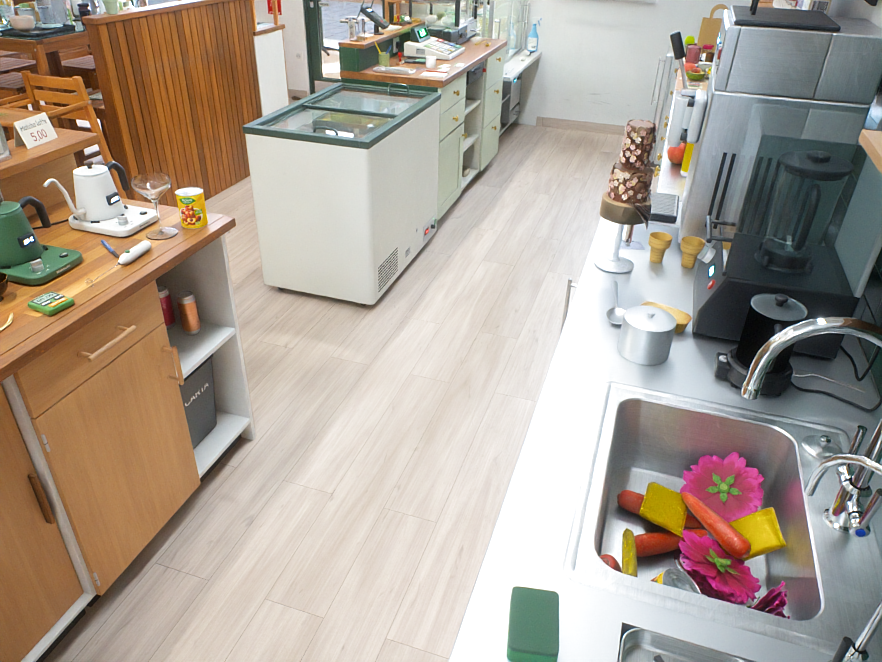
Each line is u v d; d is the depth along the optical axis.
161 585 2.007
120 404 1.791
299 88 6.958
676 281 1.792
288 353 3.055
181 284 2.267
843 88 1.610
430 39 4.370
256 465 2.444
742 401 1.356
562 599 0.956
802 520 1.116
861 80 1.591
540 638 0.868
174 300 2.316
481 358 3.062
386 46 4.106
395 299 3.499
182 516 2.233
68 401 1.616
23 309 1.584
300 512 2.261
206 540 2.152
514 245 4.099
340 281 3.325
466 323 3.316
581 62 5.982
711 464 1.343
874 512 0.976
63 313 1.573
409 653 1.845
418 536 2.188
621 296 1.714
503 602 0.949
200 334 2.253
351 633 1.891
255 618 1.923
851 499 1.043
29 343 1.464
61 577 1.765
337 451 2.517
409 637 1.885
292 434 2.591
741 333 1.507
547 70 6.105
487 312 3.412
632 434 1.393
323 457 2.488
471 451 2.537
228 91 4.573
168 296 2.219
